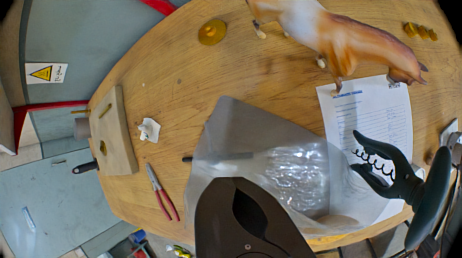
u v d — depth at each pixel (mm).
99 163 455
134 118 345
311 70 182
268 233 69
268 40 197
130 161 349
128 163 343
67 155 825
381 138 147
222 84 240
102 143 399
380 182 88
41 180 498
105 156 411
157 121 310
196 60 250
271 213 84
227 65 231
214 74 242
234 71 228
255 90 221
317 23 78
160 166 330
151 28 302
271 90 212
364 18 114
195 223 74
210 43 230
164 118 300
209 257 53
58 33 114
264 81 213
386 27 94
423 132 91
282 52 194
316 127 194
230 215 82
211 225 73
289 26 98
